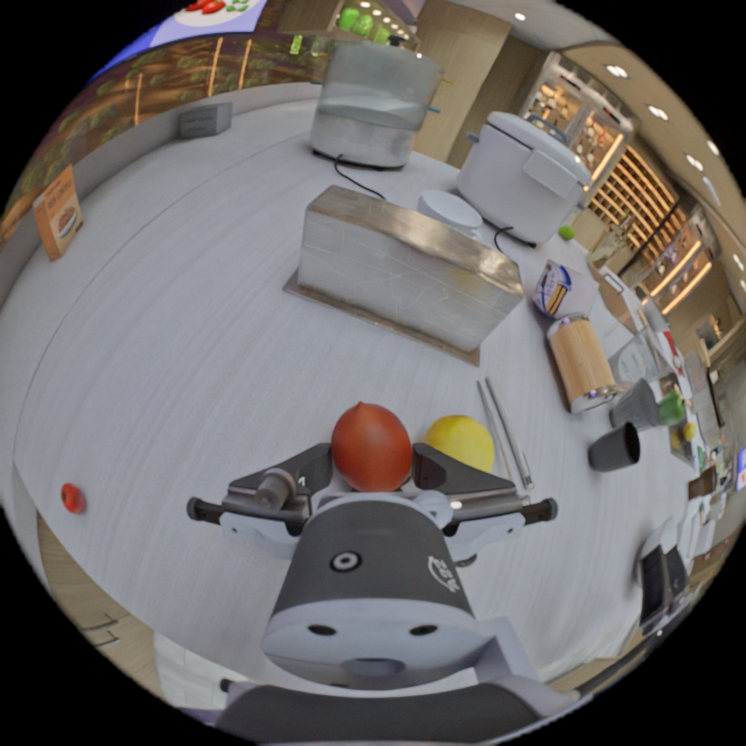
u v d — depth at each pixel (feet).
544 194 1.265
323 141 1.460
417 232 0.714
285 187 1.287
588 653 1.851
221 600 0.417
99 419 0.516
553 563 0.661
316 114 1.353
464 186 1.602
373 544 0.198
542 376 1.073
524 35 2.728
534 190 1.271
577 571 0.649
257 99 2.234
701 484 0.932
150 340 0.693
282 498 0.326
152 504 0.482
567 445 0.931
